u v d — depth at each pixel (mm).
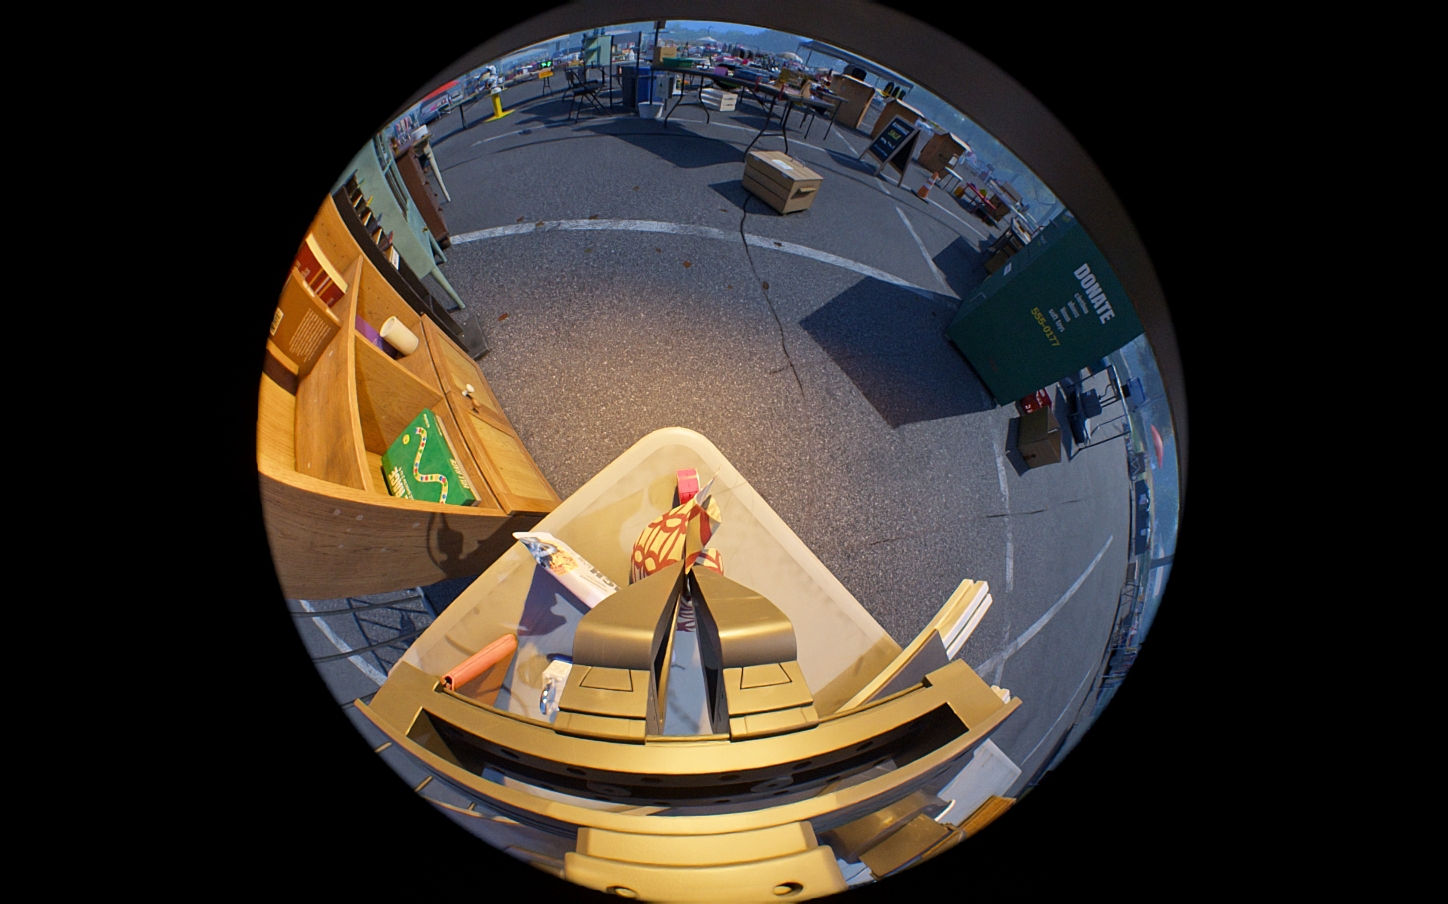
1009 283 995
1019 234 1361
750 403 1136
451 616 184
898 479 1174
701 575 102
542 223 1242
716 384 1132
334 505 117
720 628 60
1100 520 1776
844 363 1297
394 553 242
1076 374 2563
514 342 1020
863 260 1622
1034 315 968
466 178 1327
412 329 533
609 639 53
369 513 172
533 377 997
